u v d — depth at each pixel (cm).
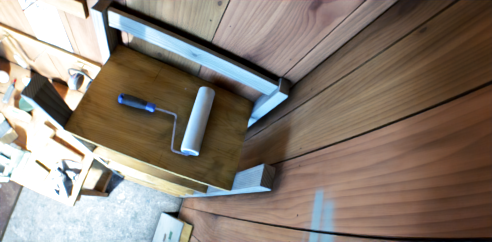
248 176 59.8
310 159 46.0
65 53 77.3
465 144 18.5
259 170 54.6
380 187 27.5
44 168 94.7
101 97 60.4
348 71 44.6
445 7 25.0
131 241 173.8
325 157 41.6
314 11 43.9
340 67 48.0
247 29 53.3
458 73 21.4
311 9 43.7
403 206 23.1
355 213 29.6
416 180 22.8
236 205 74.5
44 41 74.2
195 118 65.7
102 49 63.2
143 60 70.3
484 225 14.0
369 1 37.9
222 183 67.9
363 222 27.6
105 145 56.8
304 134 52.4
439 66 24.4
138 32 56.3
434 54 25.6
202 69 73.0
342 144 38.5
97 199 173.5
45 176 91.9
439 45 25.0
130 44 68.1
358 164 33.0
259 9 47.1
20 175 87.1
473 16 20.4
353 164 34.1
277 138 65.7
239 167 87.9
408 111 27.5
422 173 22.4
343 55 48.4
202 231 101.0
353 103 39.7
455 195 17.8
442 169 20.2
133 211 183.8
